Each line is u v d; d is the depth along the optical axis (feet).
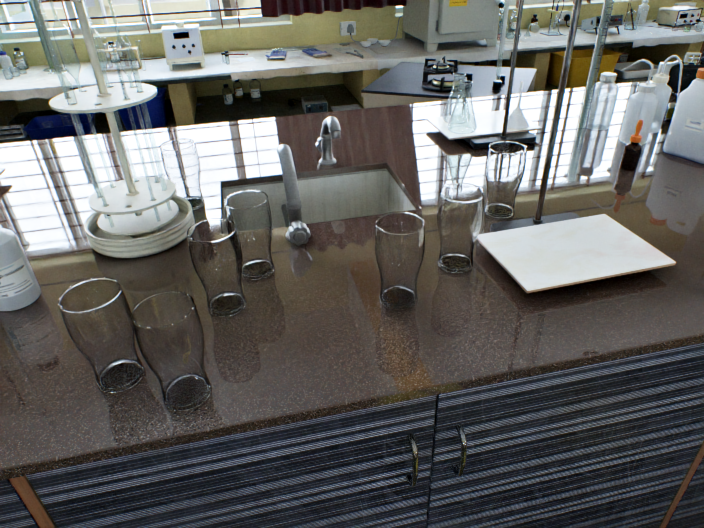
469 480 3.110
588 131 5.321
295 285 3.172
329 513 2.975
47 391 2.492
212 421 2.306
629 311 2.858
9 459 2.171
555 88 12.199
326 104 11.019
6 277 2.929
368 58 10.988
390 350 2.656
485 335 2.730
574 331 2.734
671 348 2.690
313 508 2.915
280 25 12.159
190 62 10.621
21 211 4.168
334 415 2.545
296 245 3.576
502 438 2.955
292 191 3.515
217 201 4.207
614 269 3.039
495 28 11.410
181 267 3.386
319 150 4.909
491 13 10.995
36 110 11.986
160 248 3.510
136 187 3.685
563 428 3.035
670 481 3.677
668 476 3.631
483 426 2.856
